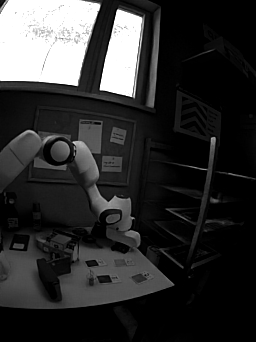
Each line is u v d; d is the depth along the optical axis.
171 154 1.387
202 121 1.476
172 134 1.358
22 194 0.985
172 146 1.332
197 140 1.485
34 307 0.418
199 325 1.122
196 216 1.038
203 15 1.204
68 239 0.738
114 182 1.211
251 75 1.249
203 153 1.495
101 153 1.142
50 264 0.601
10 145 0.500
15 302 0.406
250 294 1.421
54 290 0.477
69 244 0.712
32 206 1.025
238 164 1.624
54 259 0.614
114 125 1.141
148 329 1.045
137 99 1.329
